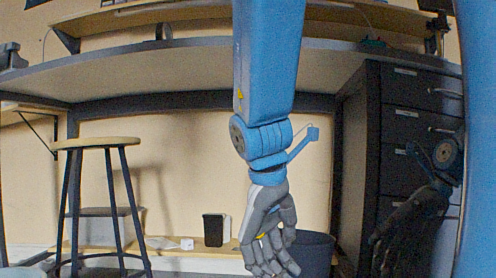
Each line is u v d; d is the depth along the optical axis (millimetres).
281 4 307
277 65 389
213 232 1447
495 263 252
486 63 212
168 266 1801
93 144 947
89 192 1756
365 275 1006
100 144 975
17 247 1907
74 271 1027
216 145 1600
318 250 1070
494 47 196
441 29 811
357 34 1322
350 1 1034
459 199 879
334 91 1319
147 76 1159
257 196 578
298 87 1318
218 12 1283
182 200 1703
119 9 1177
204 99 1460
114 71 1044
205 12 1282
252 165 548
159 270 1813
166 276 1723
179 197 1701
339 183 1487
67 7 1435
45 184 1776
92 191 1752
